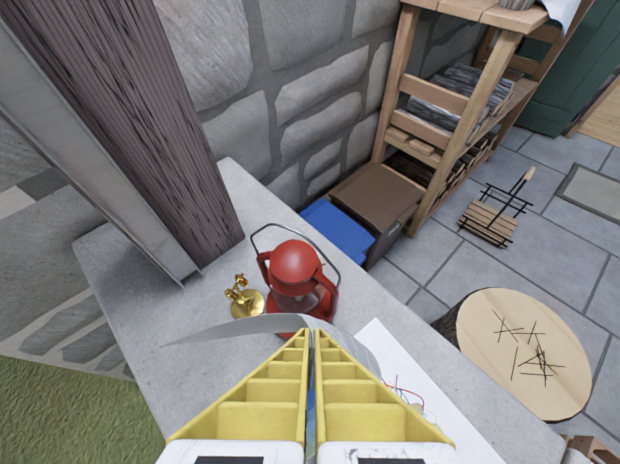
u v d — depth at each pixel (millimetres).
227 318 464
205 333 216
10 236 496
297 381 84
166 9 460
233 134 711
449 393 395
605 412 1024
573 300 1283
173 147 338
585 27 1565
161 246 409
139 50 258
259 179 900
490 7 734
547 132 2003
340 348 109
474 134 1126
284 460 53
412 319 459
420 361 421
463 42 1354
